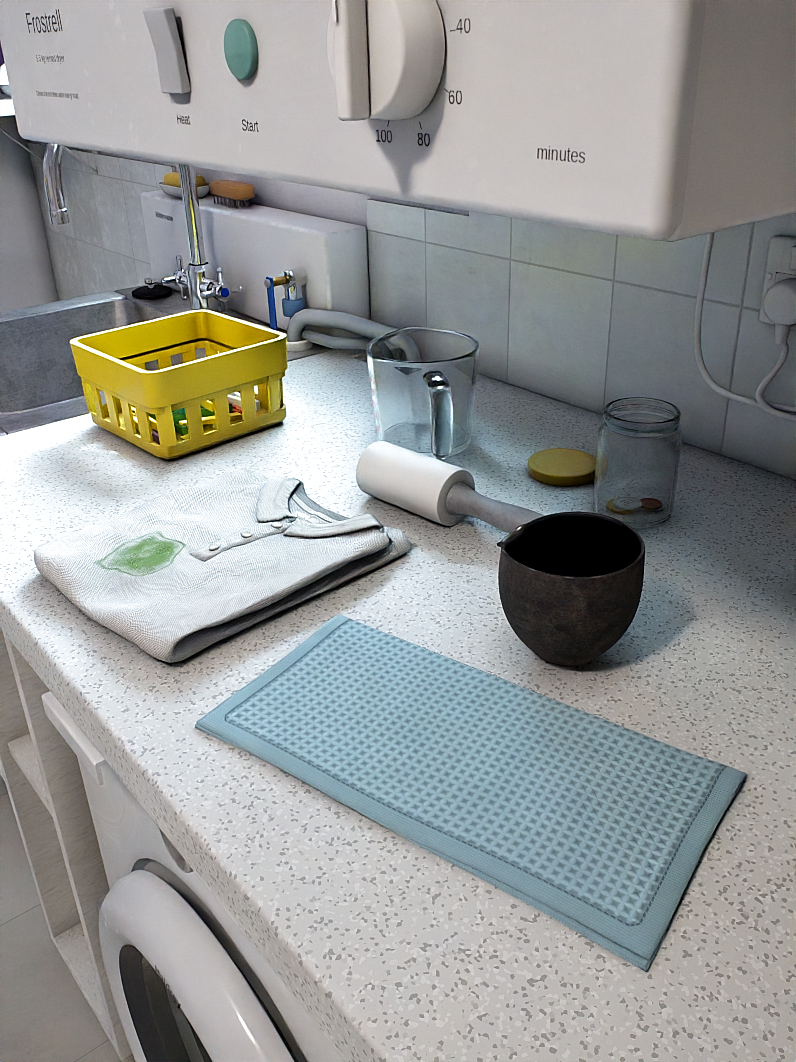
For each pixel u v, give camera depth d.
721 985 0.422
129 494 0.900
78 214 2.030
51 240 2.207
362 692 0.614
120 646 0.674
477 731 0.576
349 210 1.296
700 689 0.610
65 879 1.301
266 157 0.463
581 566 0.667
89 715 0.620
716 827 0.505
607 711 0.594
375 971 0.434
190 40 0.484
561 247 1.013
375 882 0.480
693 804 0.515
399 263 1.235
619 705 0.599
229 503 0.843
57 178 1.248
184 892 0.820
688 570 0.744
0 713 1.148
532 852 0.489
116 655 0.664
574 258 1.004
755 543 0.779
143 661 0.657
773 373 0.837
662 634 0.667
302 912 0.465
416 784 0.537
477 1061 0.395
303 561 0.743
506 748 0.562
